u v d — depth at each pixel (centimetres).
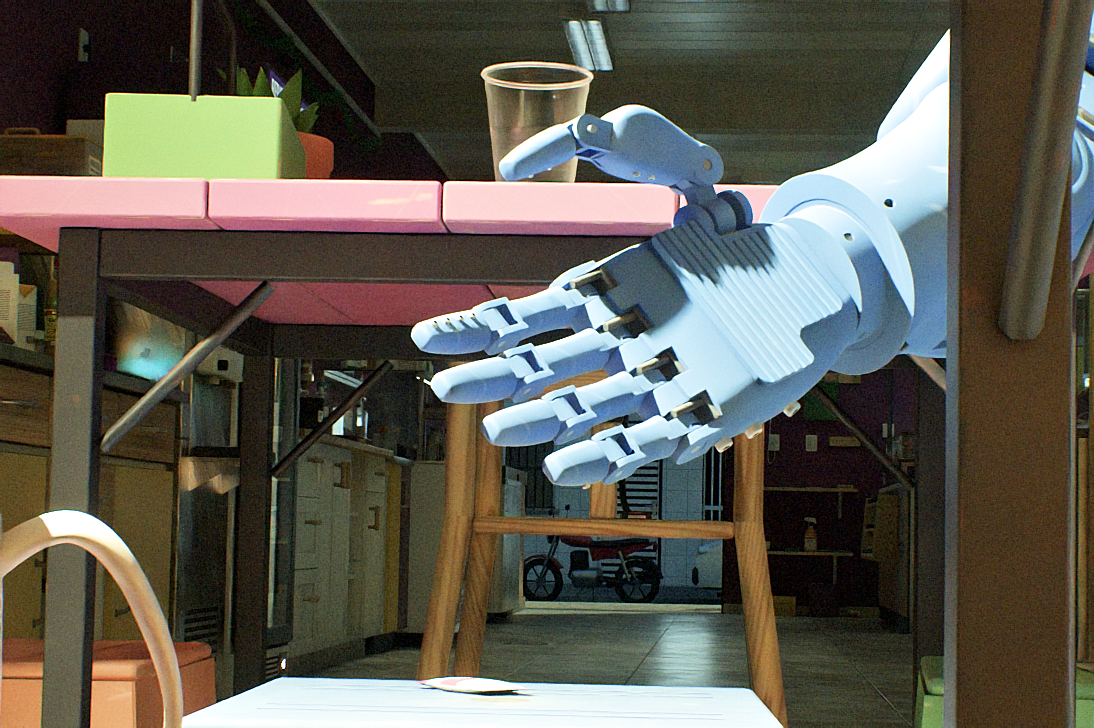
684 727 105.4
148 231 133.2
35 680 145.1
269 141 134.4
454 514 224.2
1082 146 84.0
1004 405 47.9
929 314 81.7
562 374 73.6
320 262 132.5
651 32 1099.8
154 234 133.1
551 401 72.1
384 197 128.3
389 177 1289.0
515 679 811.0
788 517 1572.3
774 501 1574.0
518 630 1226.9
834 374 1575.4
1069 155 44.6
